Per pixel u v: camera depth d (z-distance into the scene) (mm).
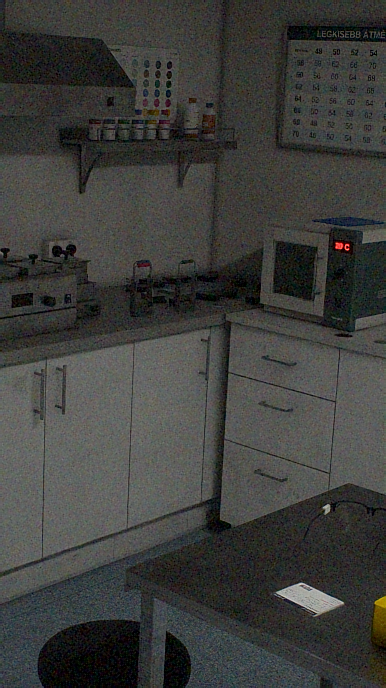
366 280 4091
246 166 4932
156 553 4352
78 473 3947
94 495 4026
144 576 2049
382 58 4390
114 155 4591
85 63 3883
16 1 4099
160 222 4859
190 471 4392
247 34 4832
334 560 2159
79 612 3849
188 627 3784
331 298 4111
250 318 4226
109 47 4457
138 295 4551
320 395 4052
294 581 2060
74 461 3922
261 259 4945
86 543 4137
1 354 3543
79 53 3902
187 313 4257
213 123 4781
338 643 1841
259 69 4814
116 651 2469
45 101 3685
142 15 4559
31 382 3709
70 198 4463
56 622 3772
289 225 4226
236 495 4392
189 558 2135
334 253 4075
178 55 4743
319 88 4606
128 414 4076
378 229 4090
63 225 4463
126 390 4045
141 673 2132
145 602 2098
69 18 4290
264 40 4776
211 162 5024
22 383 3682
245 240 4992
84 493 3987
